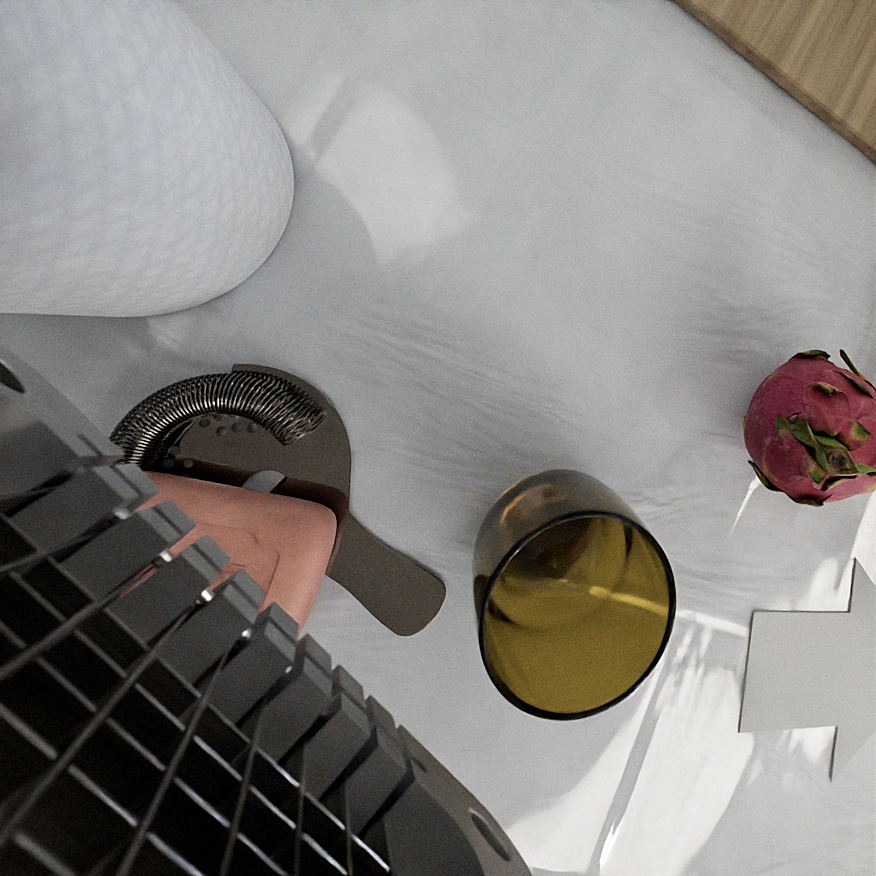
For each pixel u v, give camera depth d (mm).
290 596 220
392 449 259
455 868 90
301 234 251
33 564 68
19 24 95
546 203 286
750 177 325
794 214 333
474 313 273
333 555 248
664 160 308
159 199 152
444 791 102
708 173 316
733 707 309
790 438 230
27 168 109
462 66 276
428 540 263
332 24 258
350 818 89
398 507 259
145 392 231
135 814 52
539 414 281
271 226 232
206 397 220
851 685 331
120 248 152
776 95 332
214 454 235
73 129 114
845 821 329
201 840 56
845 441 226
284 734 87
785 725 317
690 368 308
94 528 85
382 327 260
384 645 255
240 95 196
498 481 274
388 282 261
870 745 336
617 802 287
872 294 349
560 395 285
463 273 272
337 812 82
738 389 317
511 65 283
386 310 261
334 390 253
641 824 290
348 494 250
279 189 230
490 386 274
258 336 244
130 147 132
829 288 339
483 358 274
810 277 335
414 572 258
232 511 216
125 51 124
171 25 148
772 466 247
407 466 261
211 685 77
